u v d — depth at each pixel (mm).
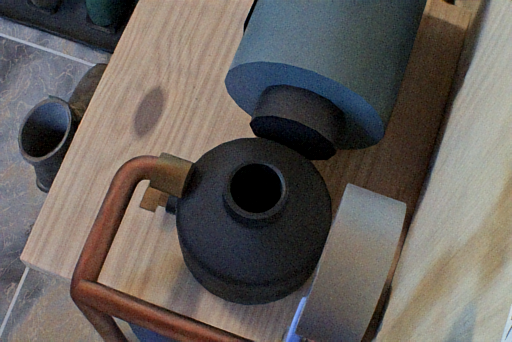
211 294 830
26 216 1745
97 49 1871
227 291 780
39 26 1856
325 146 770
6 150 1791
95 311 773
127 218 853
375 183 870
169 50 913
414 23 792
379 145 883
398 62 771
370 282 354
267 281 745
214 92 898
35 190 1763
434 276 574
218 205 740
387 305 799
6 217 1743
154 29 921
